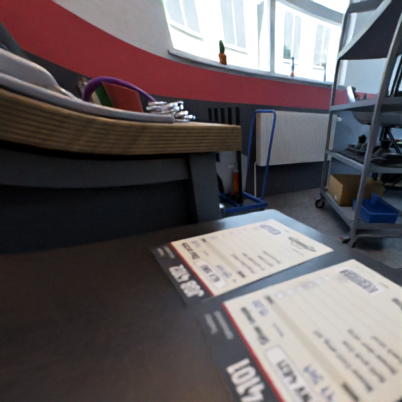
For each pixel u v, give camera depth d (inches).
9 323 8.62
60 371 7.01
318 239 14.95
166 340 7.83
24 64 25.97
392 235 74.98
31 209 15.36
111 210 17.22
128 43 80.01
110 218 17.38
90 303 9.26
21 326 8.46
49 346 7.71
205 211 19.15
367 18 123.62
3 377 7.13
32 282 10.41
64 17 75.10
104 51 78.32
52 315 8.77
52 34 74.81
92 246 13.19
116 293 9.80
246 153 114.13
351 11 84.77
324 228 93.59
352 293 10.24
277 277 11.17
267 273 11.35
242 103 103.73
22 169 13.49
